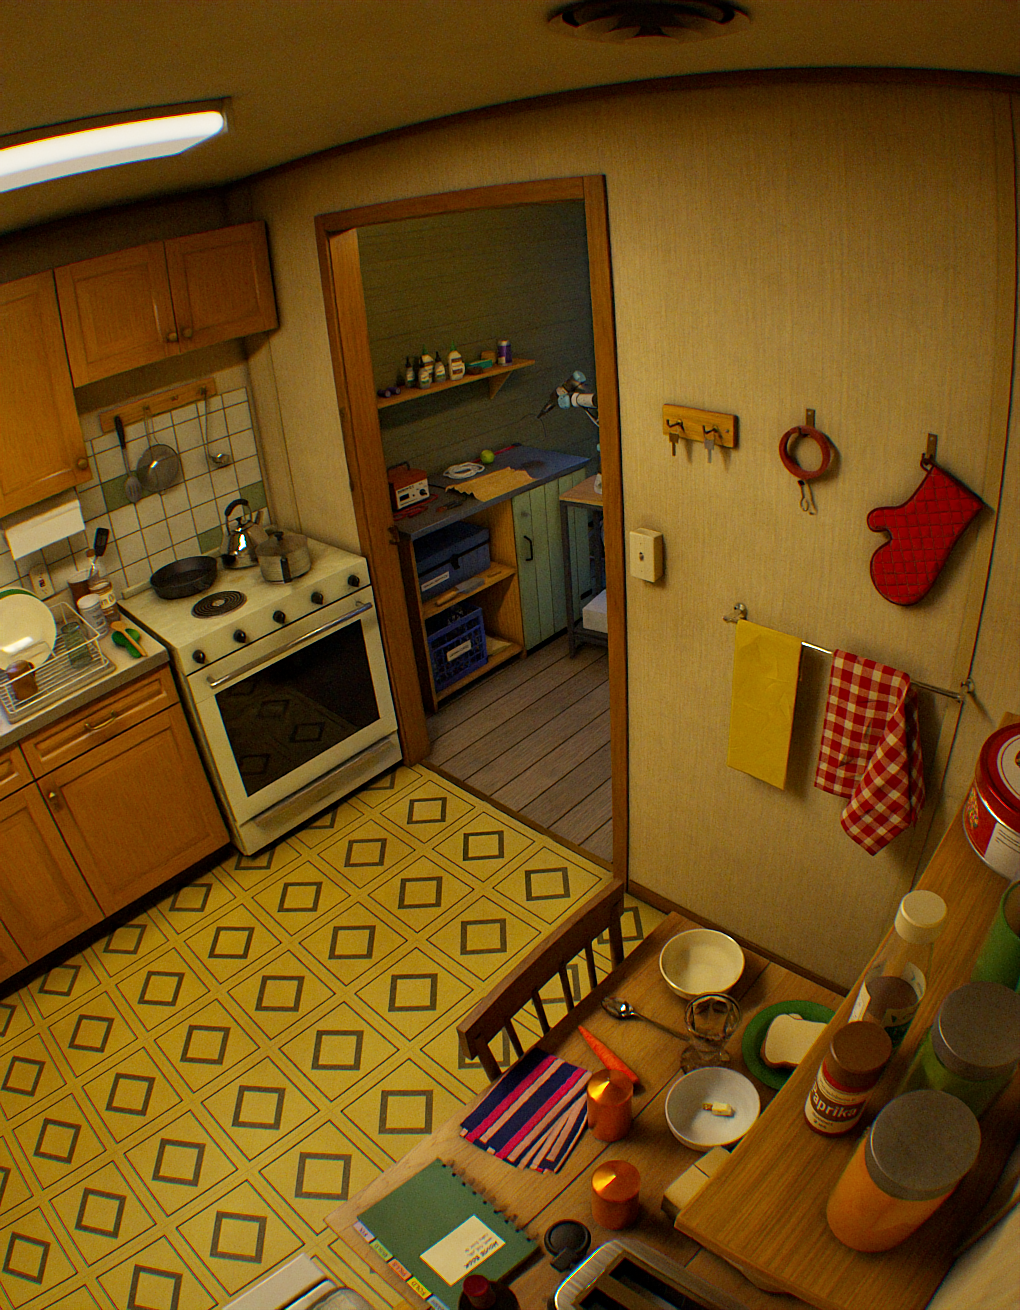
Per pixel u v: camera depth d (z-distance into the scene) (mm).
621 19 871
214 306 2401
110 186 1733
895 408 1372
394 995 2284
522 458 3872
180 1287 1401
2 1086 1881
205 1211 1616
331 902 2635
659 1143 1116
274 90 1102
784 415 1548
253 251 2429
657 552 1911
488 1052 1240
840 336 1385
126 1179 1671
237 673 2464
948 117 1023
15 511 2110
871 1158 370
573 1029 1335
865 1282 382
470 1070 2039
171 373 2675
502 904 2591
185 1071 2020
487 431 3955
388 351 3370
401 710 3130
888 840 1638
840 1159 475
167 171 1769
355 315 2438
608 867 2696
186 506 2898
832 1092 466
